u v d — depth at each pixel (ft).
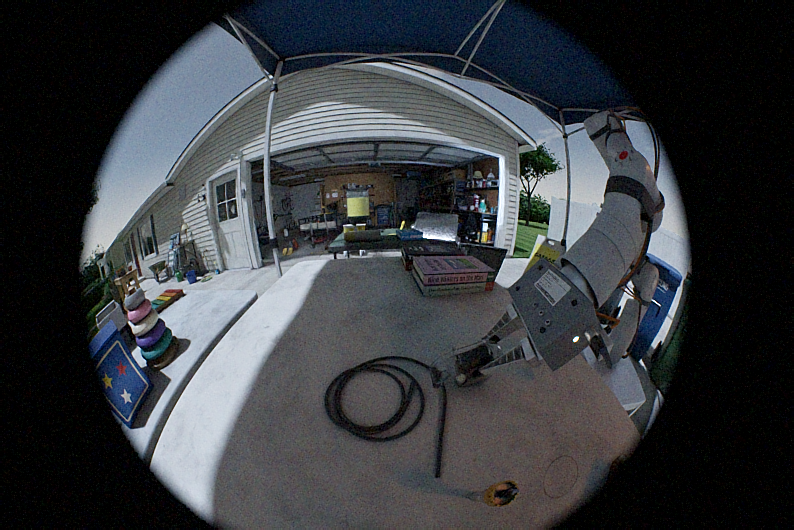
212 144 5.715
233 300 1.355
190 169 5.910
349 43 1.408
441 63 1.810
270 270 9.160
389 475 0.319
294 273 2.013
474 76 1.896
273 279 7.905
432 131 7.311
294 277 1.895
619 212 0.179
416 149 10.702
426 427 0.496
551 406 0.402
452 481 0.267
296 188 29.389
